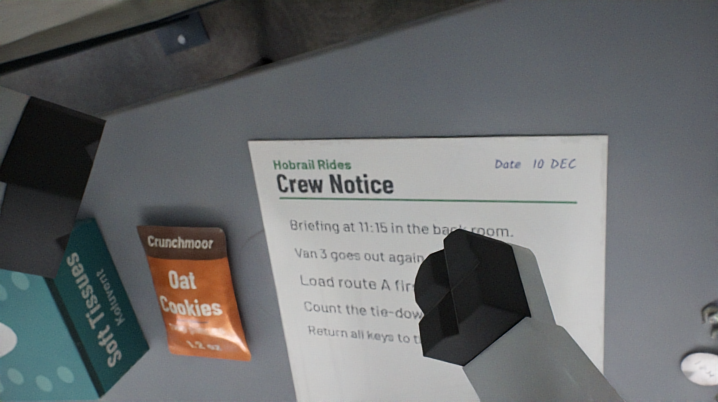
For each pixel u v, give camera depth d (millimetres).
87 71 1335
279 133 422
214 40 1224
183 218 473
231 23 1201
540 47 354
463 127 384
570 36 348
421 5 1088
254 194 447
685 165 357
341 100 400
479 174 392
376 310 453
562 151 372
